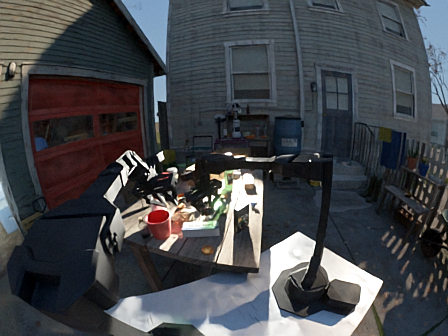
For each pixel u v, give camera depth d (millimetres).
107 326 67
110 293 70
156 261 1329
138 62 2868
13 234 925
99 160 2330
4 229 881
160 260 1348
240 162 419
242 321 319
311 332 242
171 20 3234
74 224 93
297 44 2774
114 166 264
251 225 694
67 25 1074
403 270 699
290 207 2236
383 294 610
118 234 117
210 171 457
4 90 539
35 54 804
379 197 2066
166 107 4005
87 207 123
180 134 4017
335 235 1506
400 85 2428
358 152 3133
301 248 591
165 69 3540
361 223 1582
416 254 755
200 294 418
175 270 1245
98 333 60
